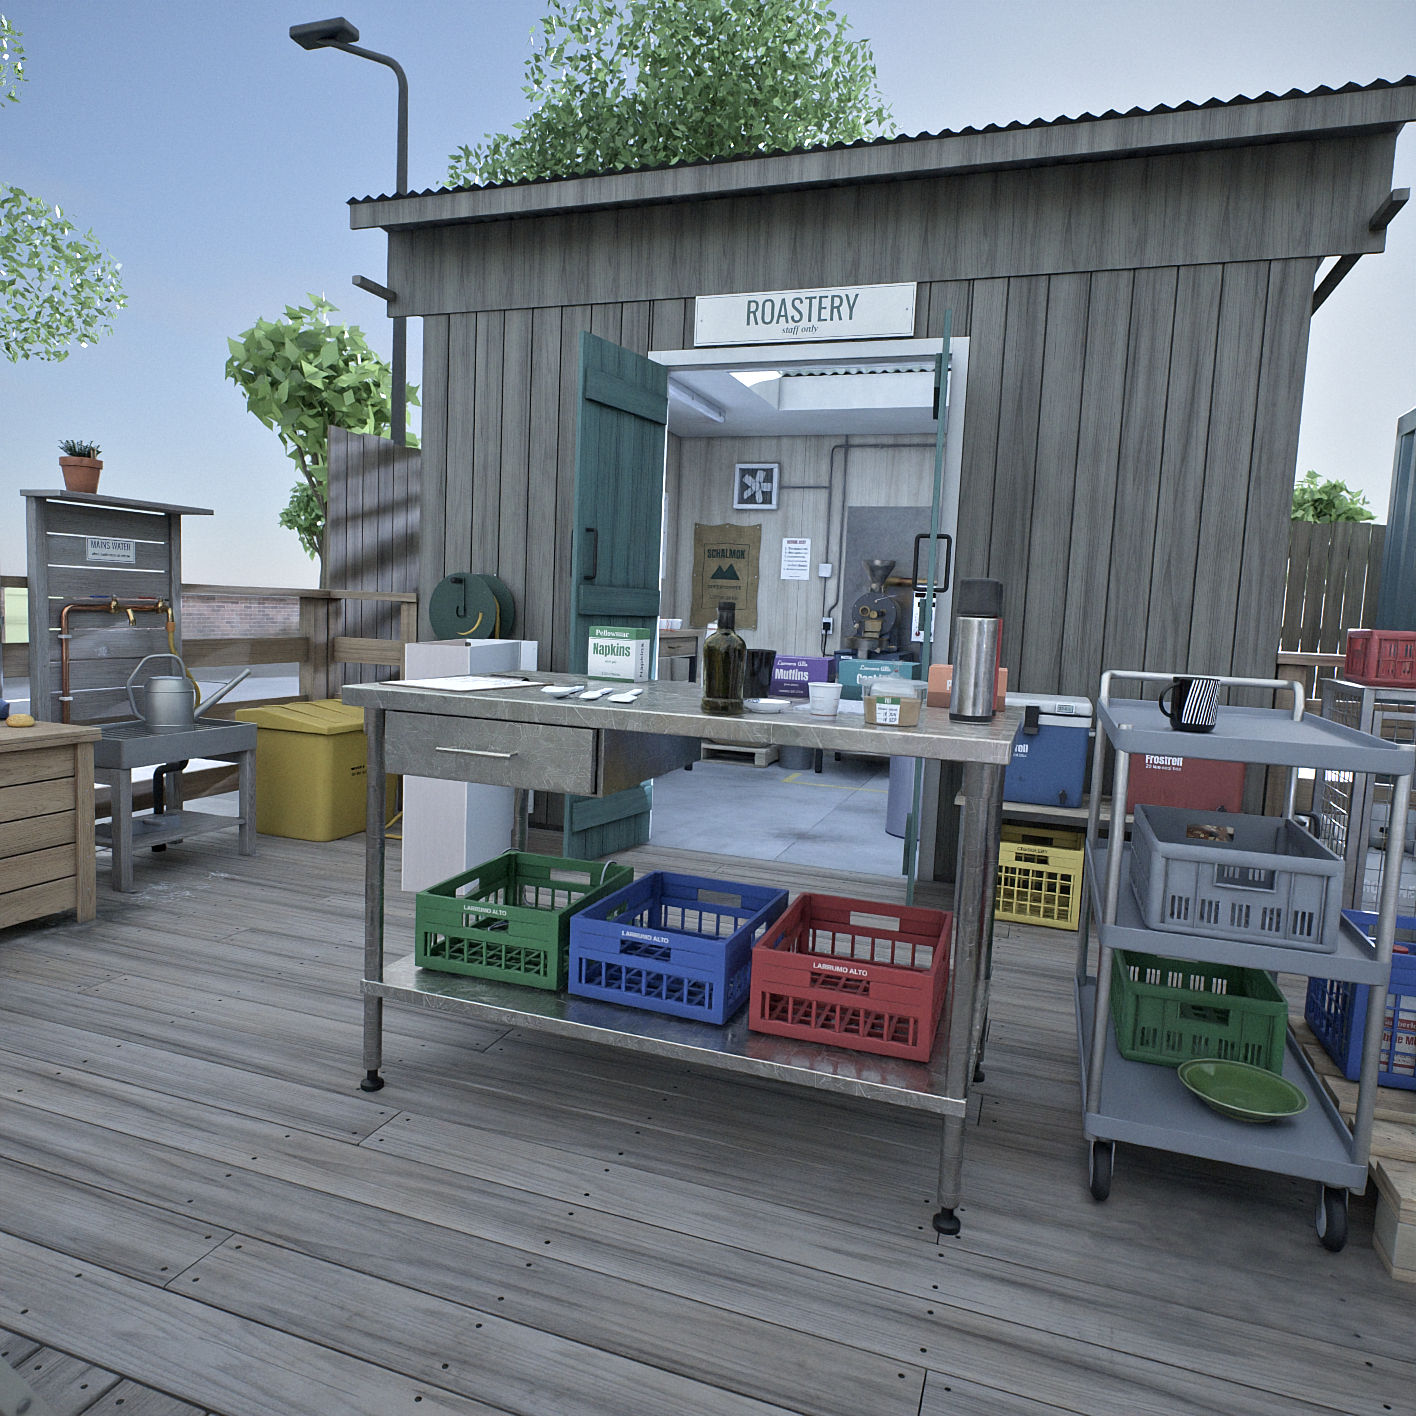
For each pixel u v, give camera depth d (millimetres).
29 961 2725
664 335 4164
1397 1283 1625
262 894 3410
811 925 2270
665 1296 1518
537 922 2050
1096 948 3233
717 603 7409
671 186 3826
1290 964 1663
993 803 2205
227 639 4312
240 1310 1449
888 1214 1751
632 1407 1306
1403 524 6487
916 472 6862
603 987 2008
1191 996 2012
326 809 4123
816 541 7135
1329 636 7313
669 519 7322
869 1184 1840
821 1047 1858
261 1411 1274
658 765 2122
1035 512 3723
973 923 1651
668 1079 2212
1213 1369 1419
